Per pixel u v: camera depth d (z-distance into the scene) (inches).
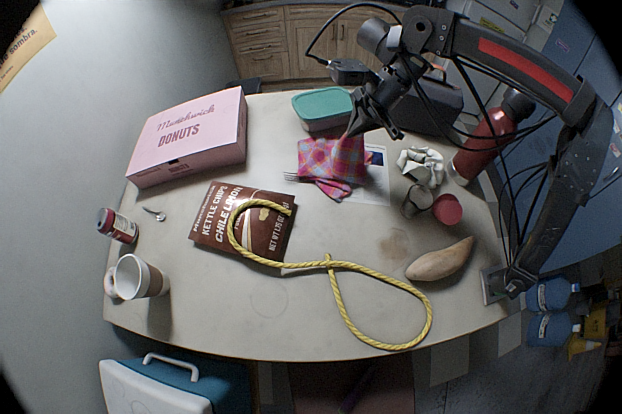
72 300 9.87
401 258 15.12
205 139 16.94
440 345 34.72
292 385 19.96
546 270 26.25
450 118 16.93
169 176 18.39
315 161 17.72
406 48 7.31
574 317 25.64
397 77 9.16
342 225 16.44
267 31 44.35
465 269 14.34
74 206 11.61
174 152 16.66
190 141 17.03
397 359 20.55
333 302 14.19
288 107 22.28
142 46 16.31
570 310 27.78
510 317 34.05
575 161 3.04
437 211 15.12
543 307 27.07
